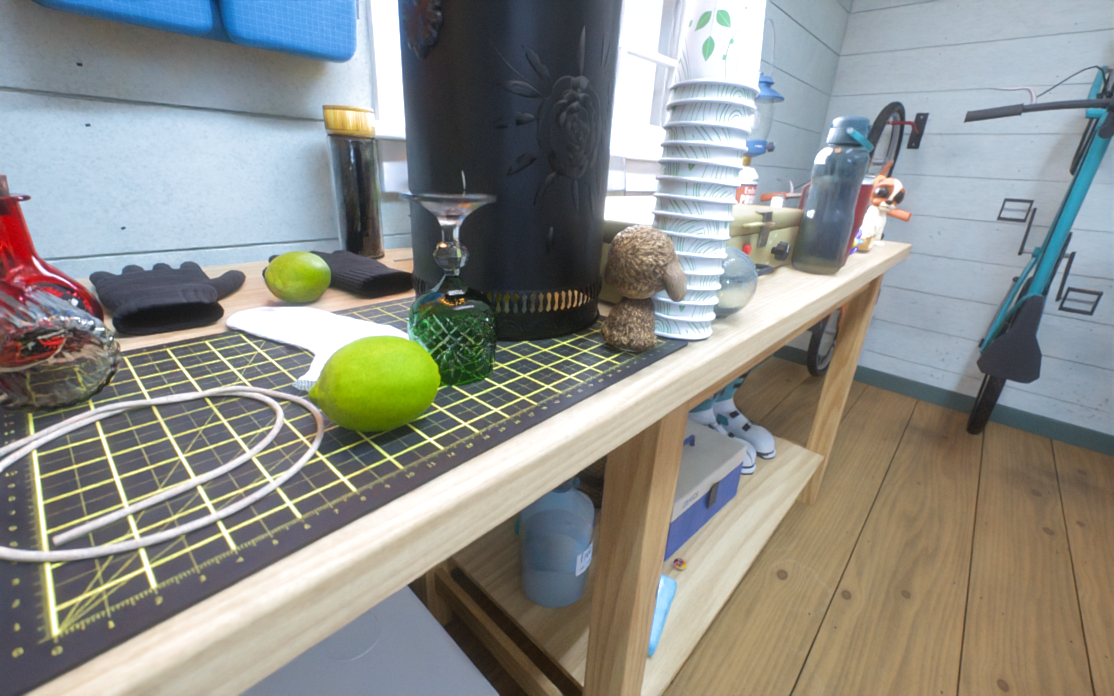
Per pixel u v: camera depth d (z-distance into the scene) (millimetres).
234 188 661
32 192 525
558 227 402
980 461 1911
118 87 551
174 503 211
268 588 176
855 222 843
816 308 671
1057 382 2059
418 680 657
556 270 415
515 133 363
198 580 174
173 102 589
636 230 385
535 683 822
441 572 1025
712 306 459
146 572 176
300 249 746
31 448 239
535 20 339
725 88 384
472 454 258
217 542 191
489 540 1099
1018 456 1947
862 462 1844
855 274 835
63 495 212
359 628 724
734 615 1173
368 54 740
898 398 2413
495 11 334
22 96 501
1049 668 1086
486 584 985
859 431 2072
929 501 1638
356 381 242
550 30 345
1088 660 1114
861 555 1384
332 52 625
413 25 358
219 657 161
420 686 649
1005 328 2104
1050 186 1943
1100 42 1773
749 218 678
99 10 469
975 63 2014
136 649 152
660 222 437
